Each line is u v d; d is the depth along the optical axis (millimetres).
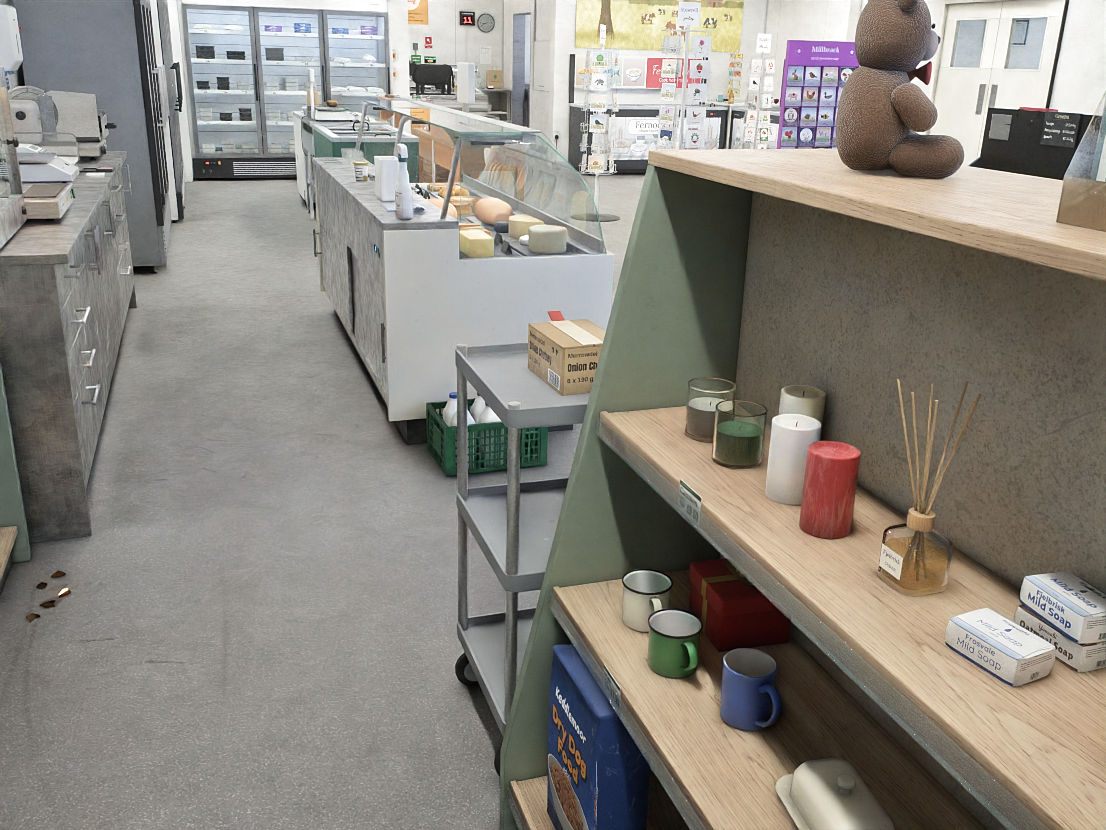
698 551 1988
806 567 1286
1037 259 934
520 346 2349
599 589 1907
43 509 3218
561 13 13387
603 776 1670
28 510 3205
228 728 2383
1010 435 1242
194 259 7546
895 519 1428
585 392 2083
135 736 2350
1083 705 1026
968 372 1301
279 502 3566
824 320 1597
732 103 13758
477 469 3841
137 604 2898
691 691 1609
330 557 3190
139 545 3238
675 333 1817
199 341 5472
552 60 13635
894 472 1461
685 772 1427
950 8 10875
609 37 13674
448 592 3002
